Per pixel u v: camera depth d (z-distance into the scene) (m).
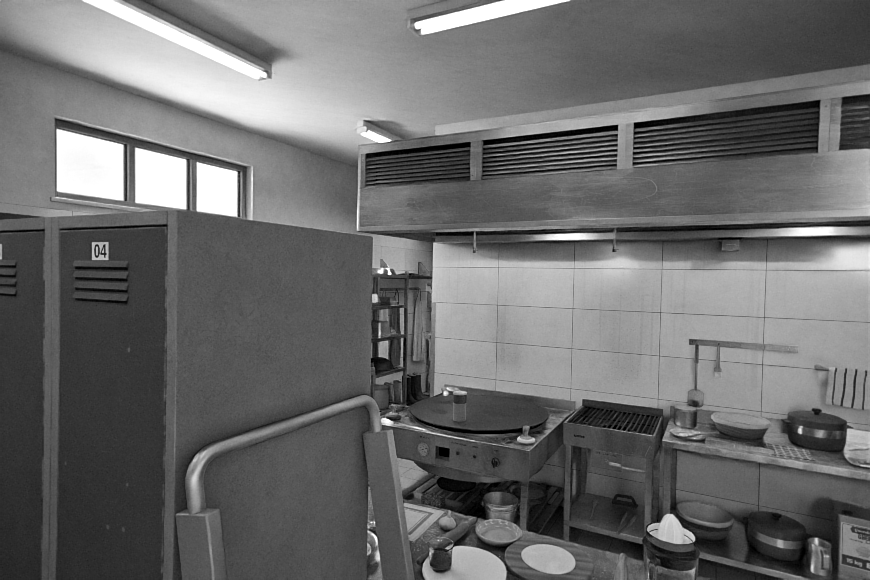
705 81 3.370
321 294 0.959
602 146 2.792
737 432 3.114
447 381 4.408
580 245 3.874
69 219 0.816
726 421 3.140
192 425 0.731
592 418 3.500
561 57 3.037
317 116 4.253
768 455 2.839
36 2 2.581
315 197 5.563
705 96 3.483
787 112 2.283
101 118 3.644
